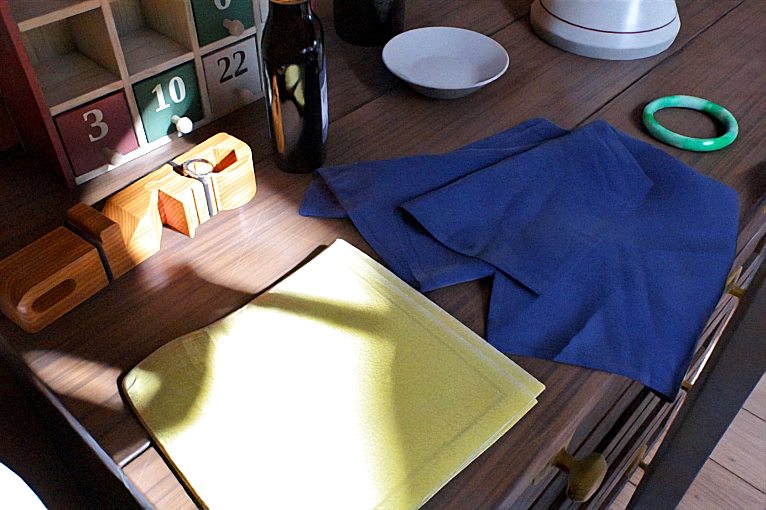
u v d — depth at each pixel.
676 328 0.407
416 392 0.357
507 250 0.435
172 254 0.443
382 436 0.338
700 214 0.459
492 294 0.416
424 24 0.690
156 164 0.513
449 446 0.334
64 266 0.391
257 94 0.578
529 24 0.694
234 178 0.462
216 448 0.332
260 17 0.543
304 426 0.344
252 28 0.540
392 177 0.483
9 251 0.443
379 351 0.376
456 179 0.488
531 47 0.658
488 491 0.330
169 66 0.501
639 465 1.014
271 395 0.356
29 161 0.512
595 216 0.465
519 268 0.422
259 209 0.478
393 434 0.338
